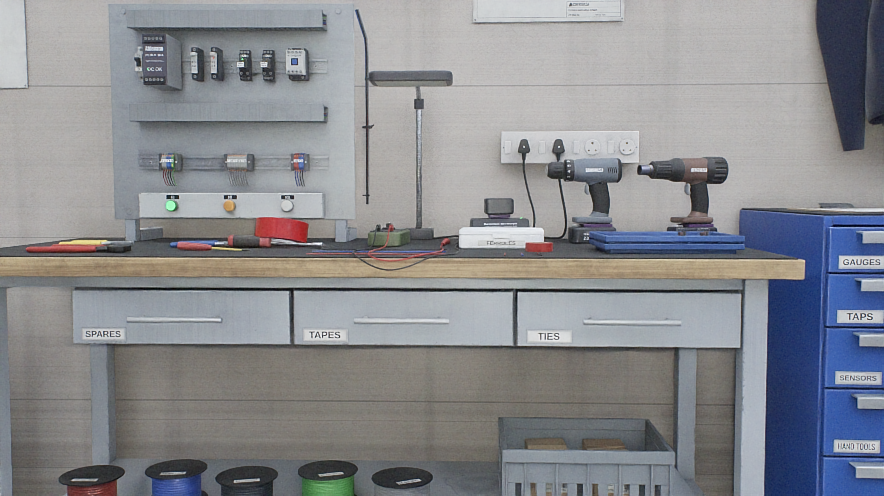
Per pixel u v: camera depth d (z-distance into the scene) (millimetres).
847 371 1872
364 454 2541
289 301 1868
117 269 1812
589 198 2467
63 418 2565
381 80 2057
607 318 1843
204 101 2282
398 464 2460
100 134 2503
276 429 2545
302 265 1798
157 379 2547
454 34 2449
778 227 2141
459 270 1787
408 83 2091
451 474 2374
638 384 2498
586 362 2499
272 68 2240
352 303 1860
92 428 2477
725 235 1959
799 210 2166
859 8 2320
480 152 2469
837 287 1861
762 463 1853
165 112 2225
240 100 2279
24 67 2492
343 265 1795
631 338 1844
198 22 2206
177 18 2208
